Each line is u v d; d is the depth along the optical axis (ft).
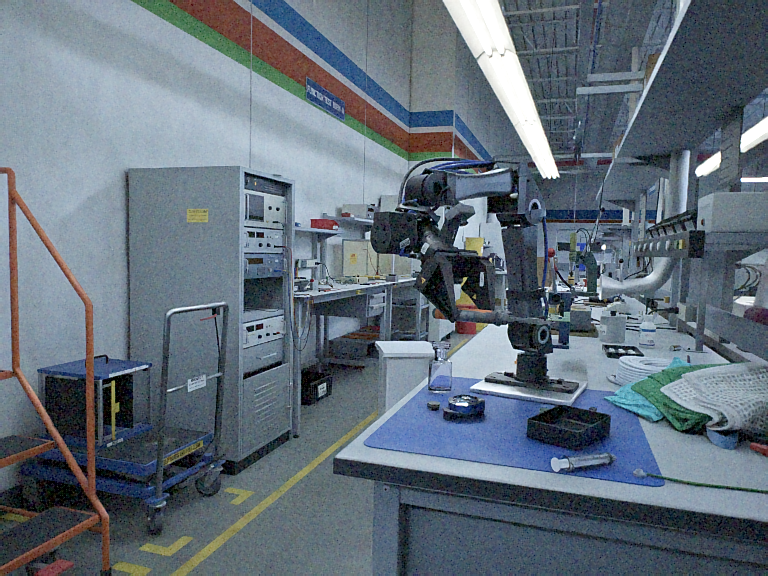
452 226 3.132
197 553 7.173
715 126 5.635
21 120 8.066
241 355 9.524
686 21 3.151
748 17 3.078
